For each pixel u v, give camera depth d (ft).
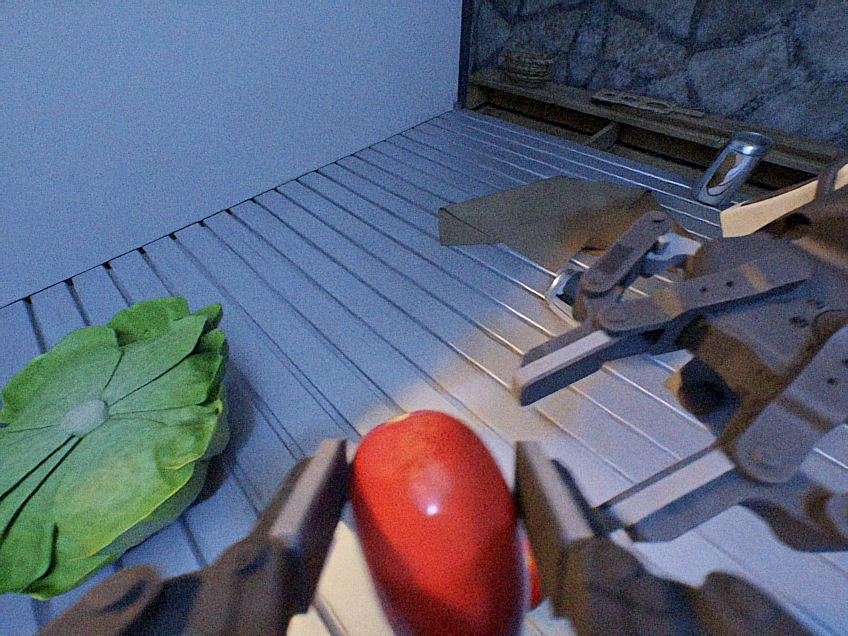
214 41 1.603
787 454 0.279
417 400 1.217
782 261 0.365
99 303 1.551
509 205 2.032
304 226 1.929
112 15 1.332
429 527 0.258
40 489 0.776
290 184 2.244
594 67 4.202
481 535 0.266
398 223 1.938
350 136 2.440
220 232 1.901
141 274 1.678
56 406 0.908
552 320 1.454
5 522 0.728
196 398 0.961
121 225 1.710
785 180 3.388
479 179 2.262
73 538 0.731
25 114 1.301
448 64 2.776
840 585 0.867
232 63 1.699
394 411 1.231
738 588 0.177
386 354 1.349
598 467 1.061
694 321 0.391
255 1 1.638
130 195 1.673
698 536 0.971
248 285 1.617
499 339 1.405
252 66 1.769
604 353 0.388
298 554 0.223
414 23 2.344
